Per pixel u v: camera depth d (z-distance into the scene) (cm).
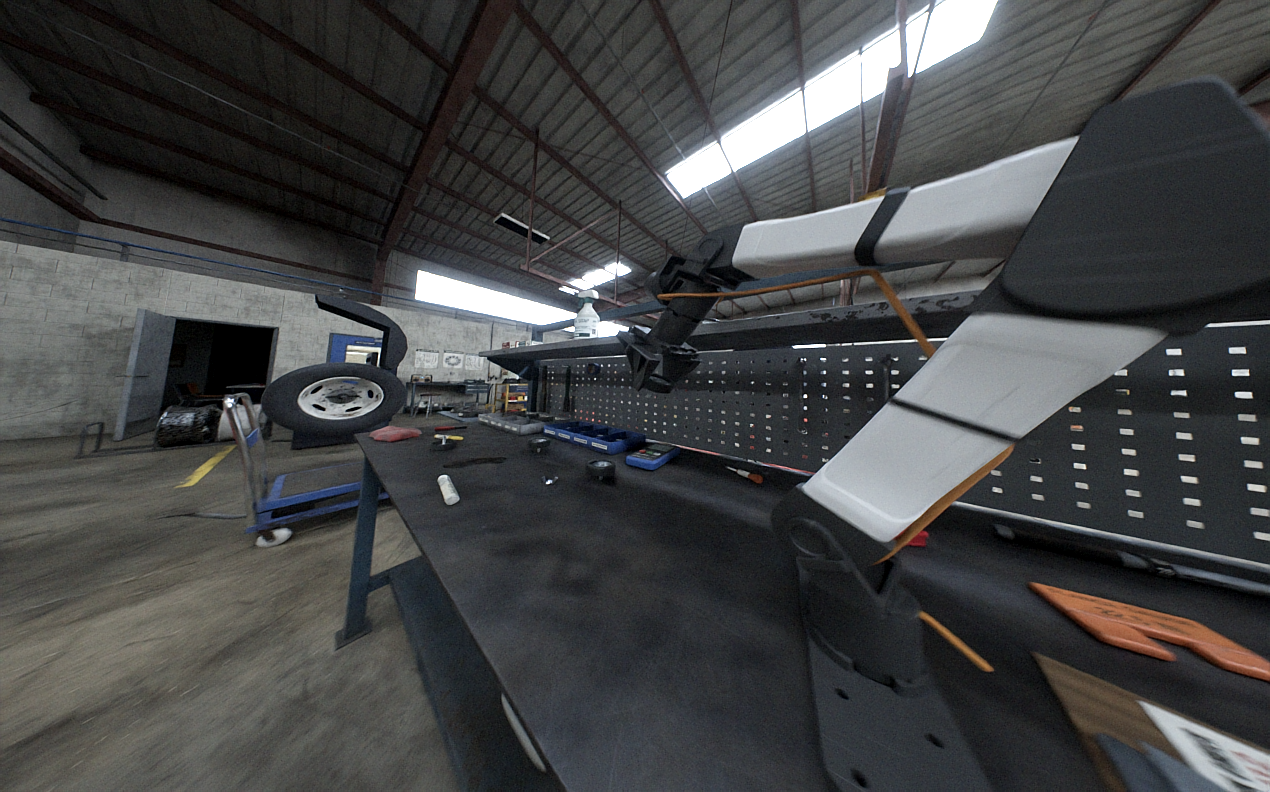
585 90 438.5
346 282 847.3
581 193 692.2
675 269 34.7
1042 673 18.1
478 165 579.1
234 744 57.1
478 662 60.1
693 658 18.6
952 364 15.3
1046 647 19.9
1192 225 9.8
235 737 58.2
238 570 106.7
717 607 22.8
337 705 64.2
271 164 583.1
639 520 36.6
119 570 105.3
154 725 59.8
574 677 17.2
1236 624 22.3
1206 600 24.8
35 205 462.7
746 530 34.7
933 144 568.9
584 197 703.7
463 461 59.9
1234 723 15.6
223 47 388.0
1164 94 10.4
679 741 14.3
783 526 21.2
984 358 14.3
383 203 710.4
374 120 494.0
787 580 26.1
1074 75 439.4
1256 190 9.1
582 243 926.9
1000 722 15.4
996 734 14.9
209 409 283.9
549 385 126.2
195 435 268.7
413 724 61.0
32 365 293.6
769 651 19.2
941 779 12.6
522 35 380.2
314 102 461.5
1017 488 41.3
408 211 644.4
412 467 55.3
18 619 84.0
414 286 985.7
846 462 18.9
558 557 28.7
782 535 21.2
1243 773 13.3
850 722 14.7
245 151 550.9
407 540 128.5
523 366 128.7
